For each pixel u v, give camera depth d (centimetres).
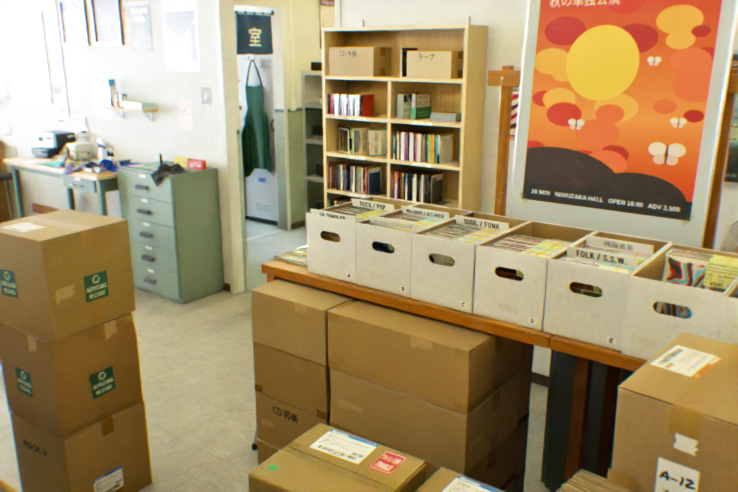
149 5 489.1
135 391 267.2
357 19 384.0
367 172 379.3
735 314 148.4
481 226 212.1
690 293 155.2
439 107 362.8
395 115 363.9
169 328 437.9
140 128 526.7
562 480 266.5
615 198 209.4
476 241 196.9
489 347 190.1
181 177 458.1
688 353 140.5
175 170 459.0
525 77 220.9
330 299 218.6
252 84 669.4
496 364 195.7
